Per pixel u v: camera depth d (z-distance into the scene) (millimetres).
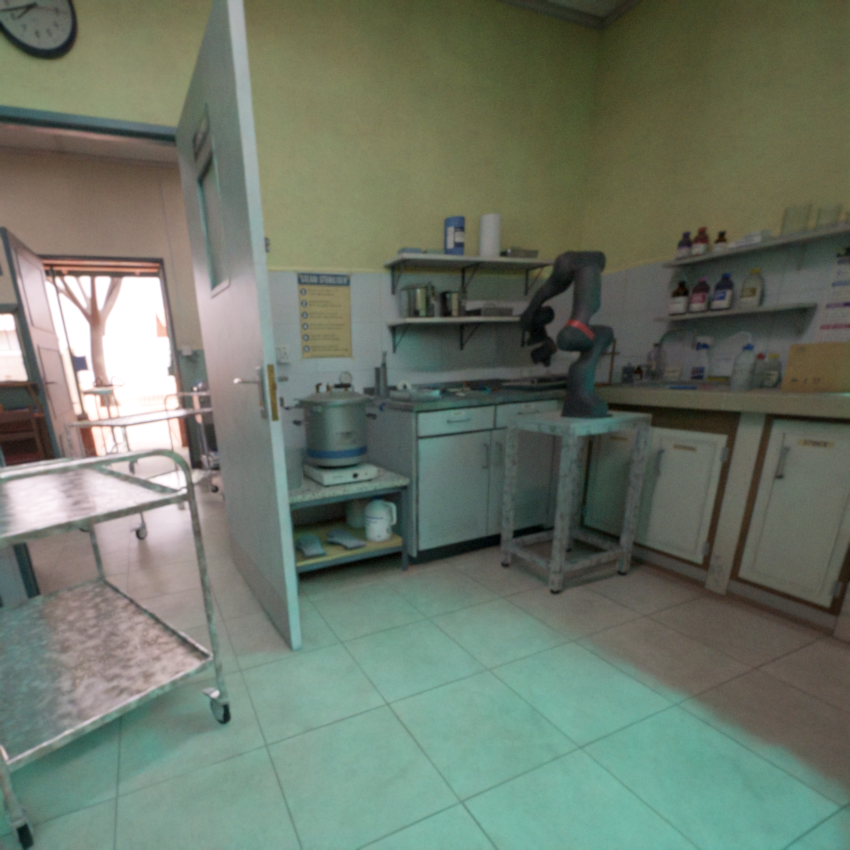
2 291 4107
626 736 1380
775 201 2166
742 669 1638
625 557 2316
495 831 1124
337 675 1712
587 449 2658
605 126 2829
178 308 4666
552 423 2044
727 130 2286
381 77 2368
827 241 2022
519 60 2615
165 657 1448
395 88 2407
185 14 2008
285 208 2359
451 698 1568
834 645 1742
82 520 1076
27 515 1158
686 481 2187
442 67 2468
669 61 2463
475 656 1781
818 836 1076
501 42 2551
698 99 2373
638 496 2230
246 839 1134
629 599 2131
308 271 2472
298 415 2659
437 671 1706
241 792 1260
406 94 2436
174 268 4551
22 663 1453
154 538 3209
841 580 1737
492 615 2055
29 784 1317
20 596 2356
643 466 2186
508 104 2658
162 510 3844
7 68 1844
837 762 1262
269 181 2301
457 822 1150
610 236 2912
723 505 2060
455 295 2634
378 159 2468
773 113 2122
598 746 1350
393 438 2530
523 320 2459
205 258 1969
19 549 2297
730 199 2320
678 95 2453
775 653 1714
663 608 2044
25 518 1135
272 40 2153
